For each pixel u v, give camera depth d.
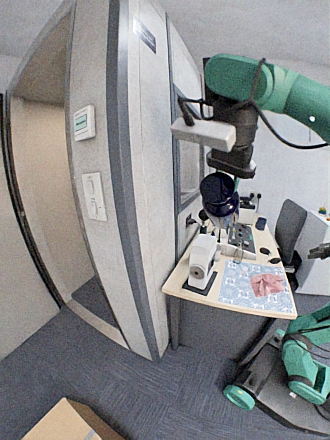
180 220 0.809
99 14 0.196
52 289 1.149
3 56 0.453
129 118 0.341
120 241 0.446
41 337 0.855
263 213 1.502
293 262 1.267
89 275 1.651
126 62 0.269
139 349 0.801
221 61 0.136
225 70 0.143
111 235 0.456
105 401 0.517
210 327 0.708
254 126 0.213
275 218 1.455
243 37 0.671
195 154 1.190
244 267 0.690
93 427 0.279
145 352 0.781
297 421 0.235
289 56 0.720
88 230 0.508
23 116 0.745
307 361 0.379
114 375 0.697
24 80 0.483
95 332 1.017
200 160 1.191
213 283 0.646
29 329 0.824
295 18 0.345
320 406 0.240
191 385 0.640
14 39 0.384
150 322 0.600
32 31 0.396
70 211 1.361
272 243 0.917
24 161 0.811
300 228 0.805
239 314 0.594
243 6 0.386
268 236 1.015
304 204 1.253
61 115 1.047
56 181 1.172
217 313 0.648
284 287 0.545
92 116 0.323
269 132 1.190
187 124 0.178
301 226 0.798
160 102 0.463
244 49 0.818
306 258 1.165
